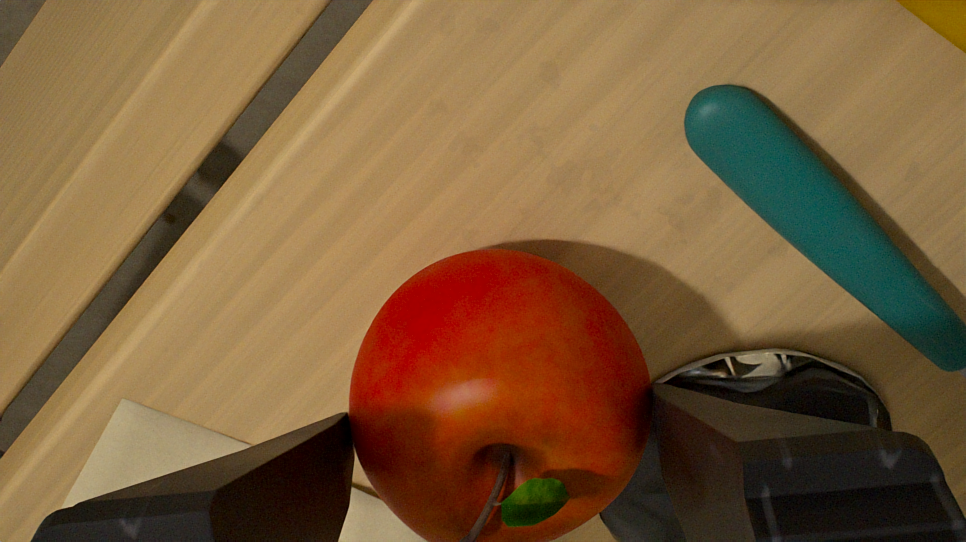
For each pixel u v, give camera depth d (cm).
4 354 35.0
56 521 21.4
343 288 31.4
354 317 31.9
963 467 36.0
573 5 27.8
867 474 20.8
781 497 20.9
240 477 22.7
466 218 30.5
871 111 29.7
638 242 31.2
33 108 44.5
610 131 29.5
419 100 28.8
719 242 31.4
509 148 29.6
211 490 21.7
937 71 29.3
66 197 32.6
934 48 28.9
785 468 20.7
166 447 33.7
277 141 30.0
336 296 31.5
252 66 31.0
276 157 29.6
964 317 33.1
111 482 34.2
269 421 33.5
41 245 33.3
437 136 29.3
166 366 32.3
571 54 28.4
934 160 30.5
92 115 34.3
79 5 48.5
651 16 28.1
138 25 35.6
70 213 32.8
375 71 28.4
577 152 29.8
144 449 33.7
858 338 33.3
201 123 31.7
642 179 30.3
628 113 29.3
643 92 29.1
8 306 34.2
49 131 39.0
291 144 29.3
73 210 32.8
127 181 32.4
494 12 27.8
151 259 119.4
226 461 24.3
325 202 30.1
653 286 32.0
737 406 24.6
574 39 28.3
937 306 31.2
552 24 28.0
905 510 20.2
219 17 30.3
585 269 31.6
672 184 30.4
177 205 116.5
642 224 31.0
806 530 20.0
